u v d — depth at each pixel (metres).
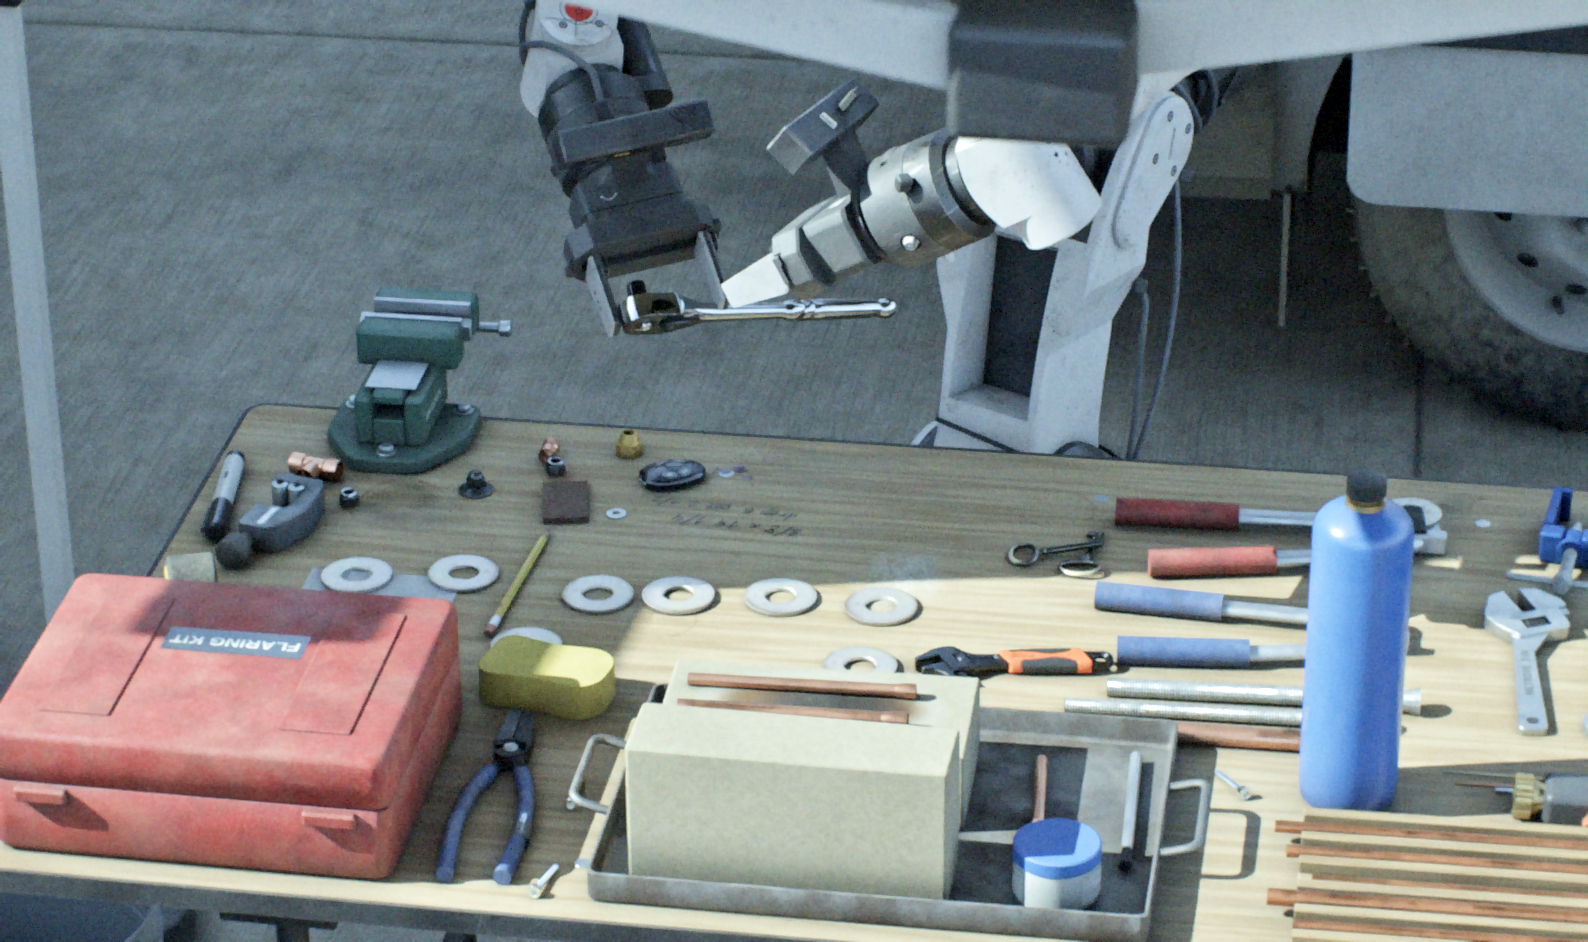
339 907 3.037
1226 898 3.027
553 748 3.219
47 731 3.047
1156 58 1.180
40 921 3.898
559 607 3.411
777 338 5.541
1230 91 3.863
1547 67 4.828
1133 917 2.964
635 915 3.016
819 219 3.215
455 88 6.305
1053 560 3.473
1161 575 3.440
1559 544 3.445
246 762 3.023
